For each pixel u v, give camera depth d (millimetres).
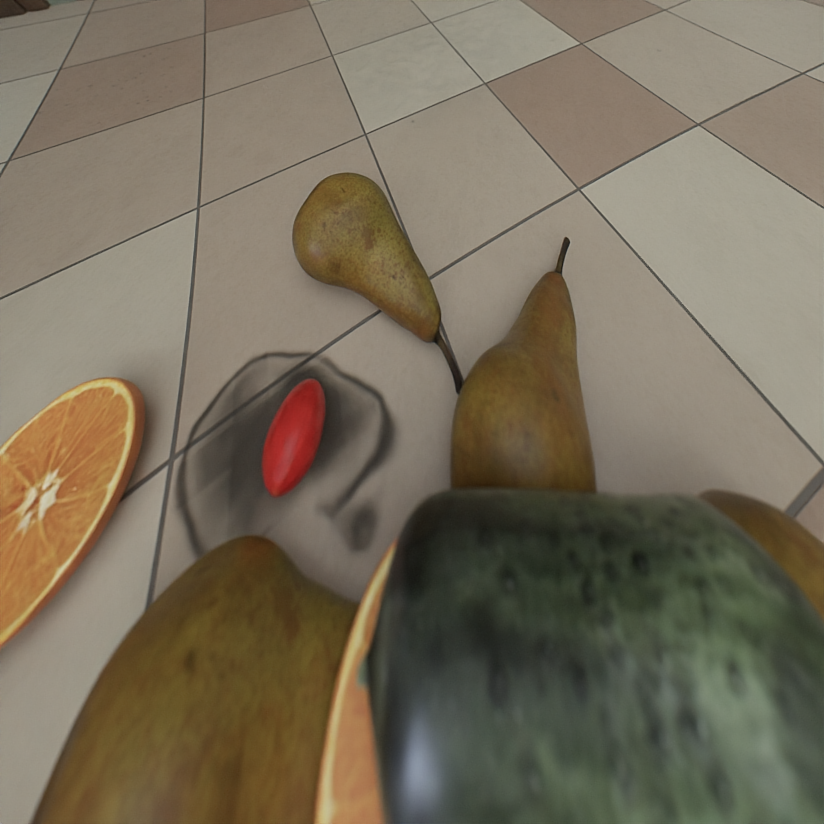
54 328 317
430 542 153
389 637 146
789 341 282
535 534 153
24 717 213
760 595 141
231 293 318
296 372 276
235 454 253
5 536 226
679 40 539
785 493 237
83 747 161
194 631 172
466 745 130
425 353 278
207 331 301
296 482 226
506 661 134
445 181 380
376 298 279
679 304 296
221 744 160
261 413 264
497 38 568
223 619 175
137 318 313
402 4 665
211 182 400
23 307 331
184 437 262
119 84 535
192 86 522
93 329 312
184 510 241
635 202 355
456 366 267
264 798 162
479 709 131
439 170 391
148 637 175
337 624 189
